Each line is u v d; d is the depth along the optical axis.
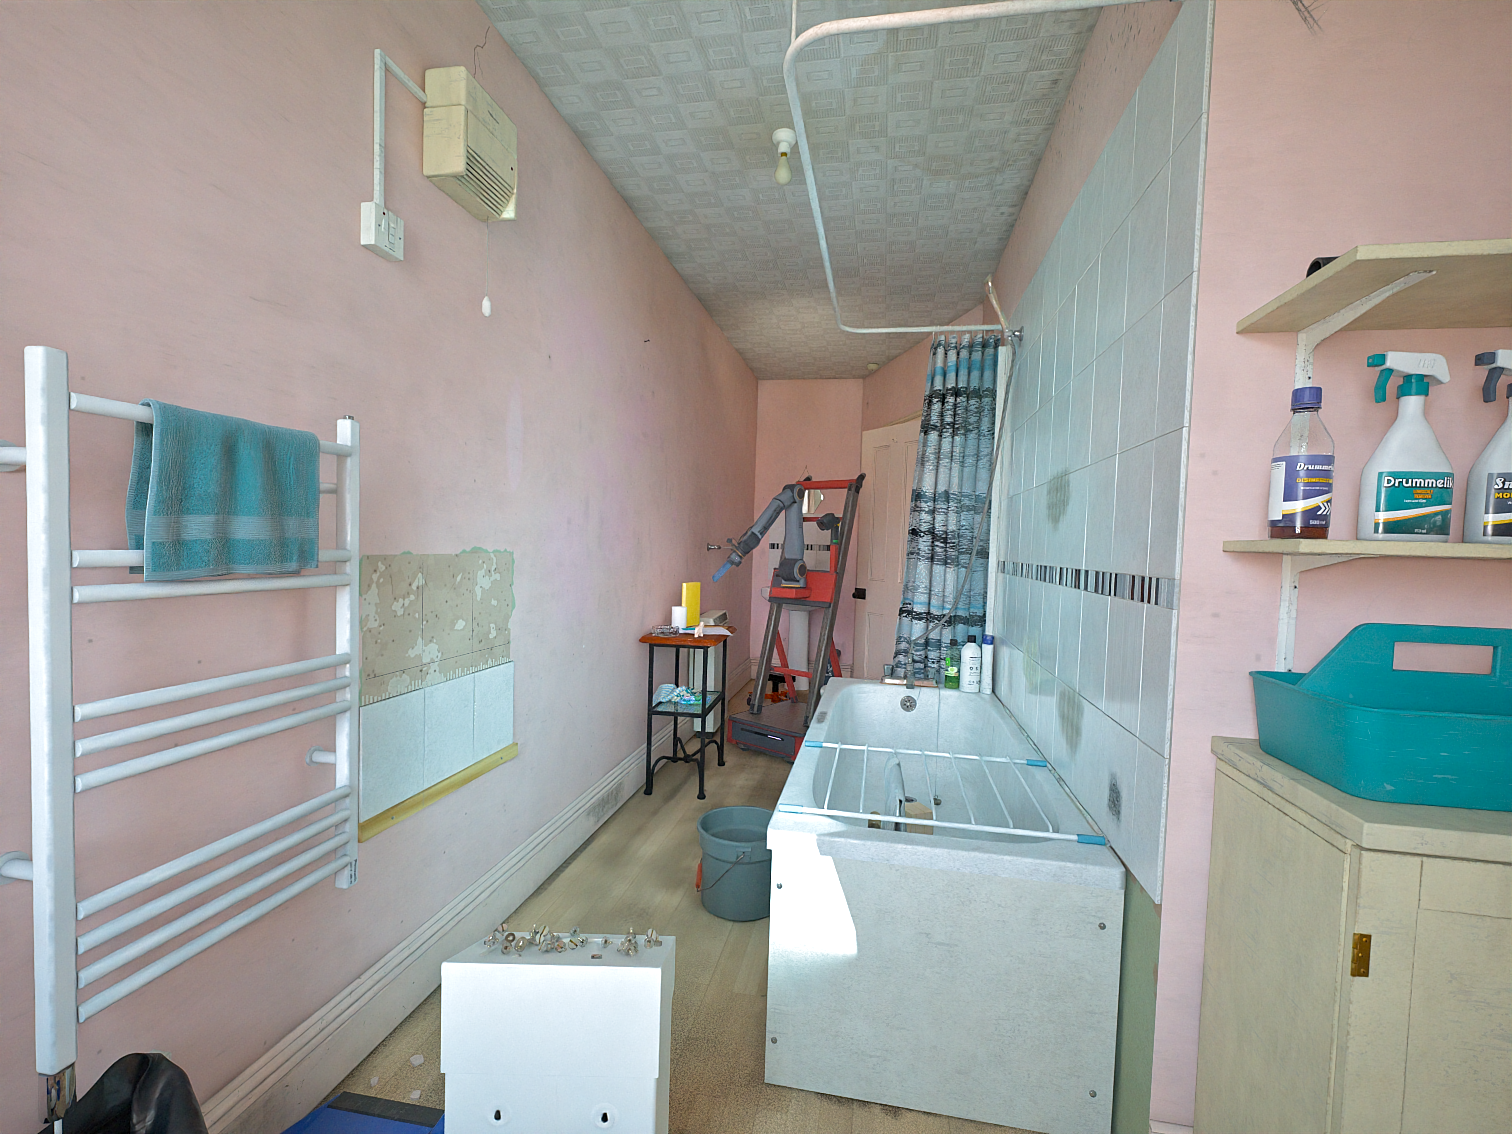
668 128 2.283
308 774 1.339
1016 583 2.485
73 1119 0.909
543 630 2.251
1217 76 1.101
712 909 2.106
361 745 1.464
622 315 2.804
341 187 1.362
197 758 1.119
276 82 1.212
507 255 1.955
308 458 1.181
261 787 1.238
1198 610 1.136
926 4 1.730
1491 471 0.950
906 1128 1.361
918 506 3.158
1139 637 1.287
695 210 2.842
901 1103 1.406
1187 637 1.141
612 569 2.805
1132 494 1.354
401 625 1.583
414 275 1.580
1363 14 1.060
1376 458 0.984
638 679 3.160
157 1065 1.015
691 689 3.342
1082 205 1.801
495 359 1.916
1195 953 1.157
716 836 2.285
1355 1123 0.794
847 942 1.415
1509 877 0.756
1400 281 0.877
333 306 1.355
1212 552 1.129
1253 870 0.995
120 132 0.972
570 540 2.419
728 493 4.818
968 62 1.930
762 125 2.251
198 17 1.074
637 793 3.115
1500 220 1.038
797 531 3.724
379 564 1.506
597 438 2.610
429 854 1.716
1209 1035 1.103
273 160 1.212
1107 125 1.646
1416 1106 0.789
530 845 2.200
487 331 1.873
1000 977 1.360
